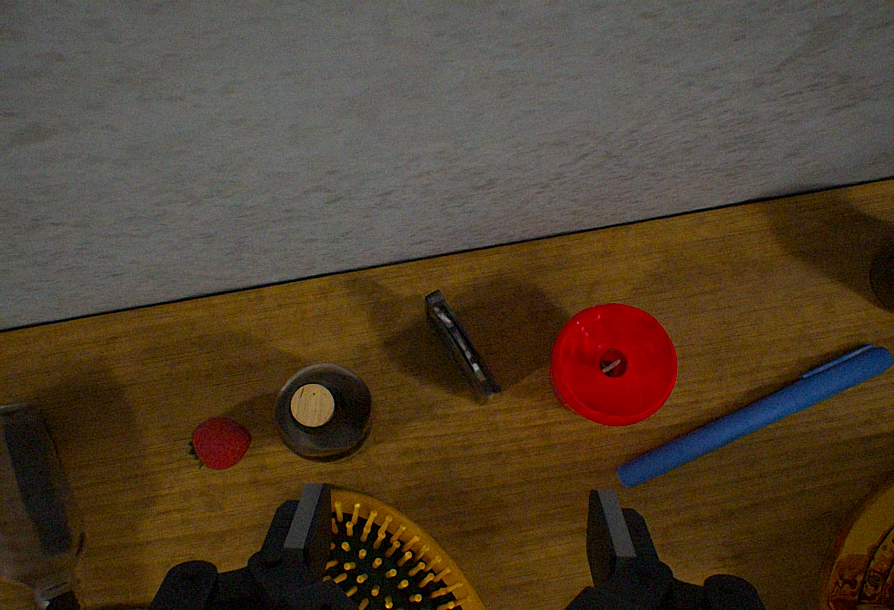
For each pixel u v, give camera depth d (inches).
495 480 16.13
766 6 9.14
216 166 10.71
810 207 17.13
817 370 16.25
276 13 7.58
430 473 16.13
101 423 16.18
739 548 15.99
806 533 16.06
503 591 15.79
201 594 7.98
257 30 7.80
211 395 16.31
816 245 17.00
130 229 12.42
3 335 16.45
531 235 16.97
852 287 16.87
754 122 12.74
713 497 16.14
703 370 16.54
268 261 15.39
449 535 15.94
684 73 10.50
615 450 16.26
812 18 9.63
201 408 16.26
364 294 16.68
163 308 16.58
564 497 16.09
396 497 16.04
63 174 10.12
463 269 16.80
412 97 9.77
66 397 16.25
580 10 8.51
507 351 16.54
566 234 17.40
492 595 15.78
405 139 10.96
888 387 16.54
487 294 16.72
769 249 16.97
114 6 7.05
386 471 16.12
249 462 16.11
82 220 11.71
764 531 16.05
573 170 13.43
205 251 14.12
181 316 16.55
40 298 15.09
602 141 12.36
